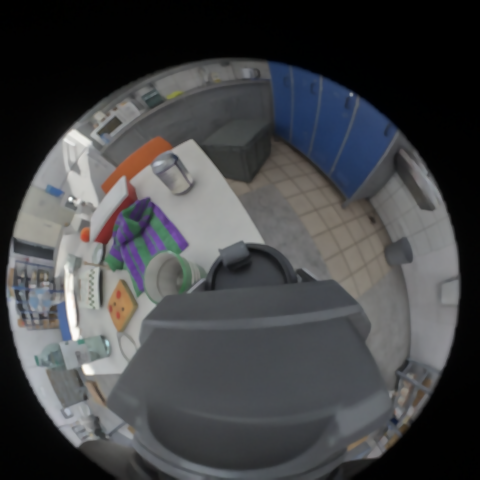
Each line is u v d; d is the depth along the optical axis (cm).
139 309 29.5
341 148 43.6
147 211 28.9
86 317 36.7
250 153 75.9
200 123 67.8
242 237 25.8
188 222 28.3
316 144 61.1
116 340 31.2
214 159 86.9
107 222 28.3
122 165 33.6
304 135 62.5
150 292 18.8
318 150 65.1
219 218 27.0
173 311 5.6
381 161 21.9
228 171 98.6
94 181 61.9
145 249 29.1
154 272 20.3
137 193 33.8
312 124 44.3
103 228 28.7
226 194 27.2
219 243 26.6
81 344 21.2
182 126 64.4
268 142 85.5
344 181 65.7
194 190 28.9
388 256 71.3
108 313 32.5
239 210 26.3
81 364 18.5
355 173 50.0
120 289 28.9
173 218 29.3
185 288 17.5
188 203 28.8
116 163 68.2
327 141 48.9
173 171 20.9
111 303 29.4
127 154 63.8
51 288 143.2
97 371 34.9
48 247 90.4
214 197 27.6
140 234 30.1
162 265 21.3
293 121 55.6
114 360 31.5
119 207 27.6
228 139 65.7
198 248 27.3
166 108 36.2
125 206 29.0
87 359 21.1
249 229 25.7
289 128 67.8
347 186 66.3
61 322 43.8
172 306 6.0
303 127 54.4
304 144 72.4
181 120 56.9
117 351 31.1
